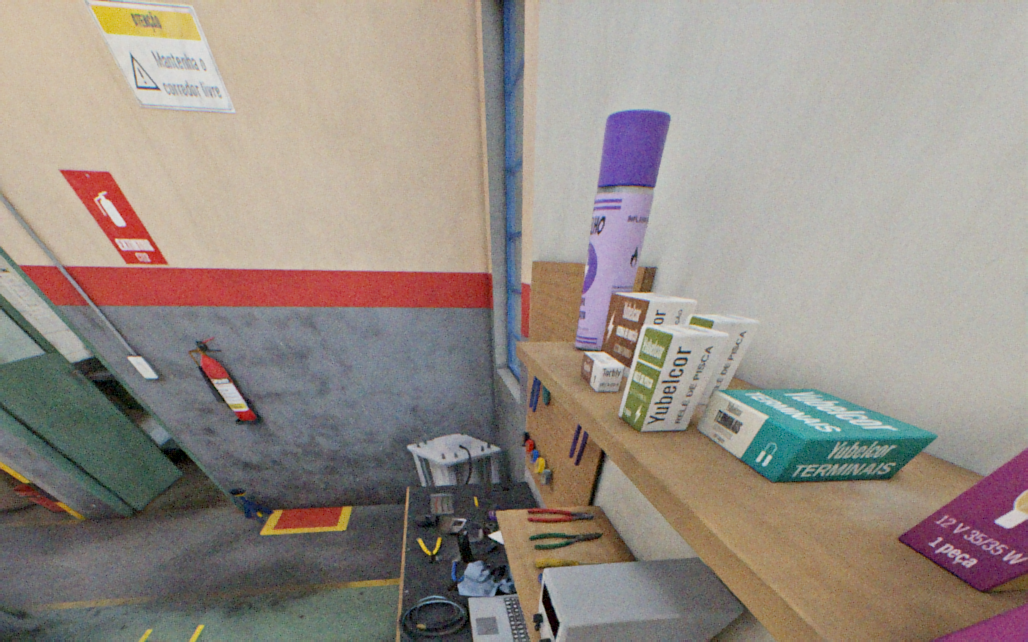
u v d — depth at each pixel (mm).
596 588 408
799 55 281
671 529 567
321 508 3094
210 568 2490
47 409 2435
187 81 1303
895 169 236
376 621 2155
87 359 3040
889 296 250
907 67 223
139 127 1375
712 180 381
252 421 2293
